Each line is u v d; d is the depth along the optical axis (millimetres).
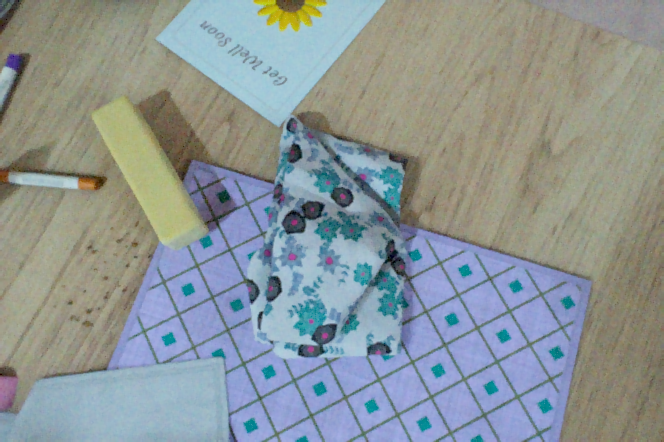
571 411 397
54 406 391
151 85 453
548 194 432
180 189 398
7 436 393
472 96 451
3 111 448
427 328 405
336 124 445
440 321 406
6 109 448
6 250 423
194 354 401
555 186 434
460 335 404
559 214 429
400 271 403
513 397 395
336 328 371
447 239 420
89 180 426
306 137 416
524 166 437
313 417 392
